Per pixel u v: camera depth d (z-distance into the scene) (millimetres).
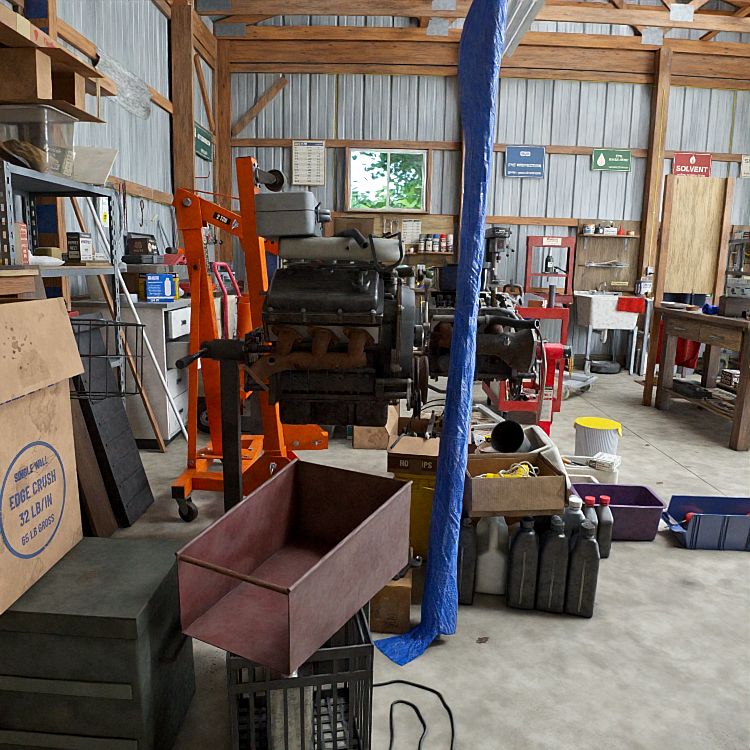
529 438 2624
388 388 1876
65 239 3116
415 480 2190
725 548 2363
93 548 1367
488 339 2399
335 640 1554
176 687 1346
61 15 3246
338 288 1701
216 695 1516
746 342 3623
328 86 6369
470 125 1947
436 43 6226
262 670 1620
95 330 2539
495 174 6535
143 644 1148
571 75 6263
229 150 6483
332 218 6611
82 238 2692
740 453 3661
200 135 5816
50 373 1197
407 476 2183
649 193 6362
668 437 3999
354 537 1229
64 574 1247
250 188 2318
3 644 1124
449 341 2425
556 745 1369
